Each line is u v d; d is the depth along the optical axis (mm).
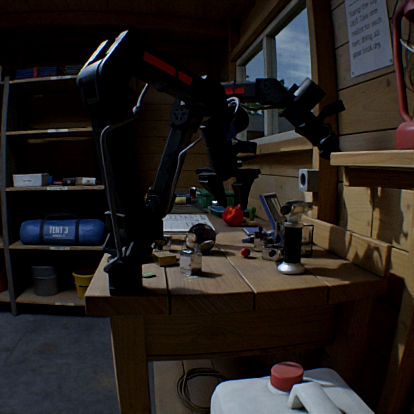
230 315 722
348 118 971
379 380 762
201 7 2124
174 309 610
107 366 1880
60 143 2894
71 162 2924
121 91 557
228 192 1902
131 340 632
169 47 2883
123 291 602
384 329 778
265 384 475
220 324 722
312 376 486
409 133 382
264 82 840
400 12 422
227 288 643
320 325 756
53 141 2881
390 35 709
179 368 1537
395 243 761
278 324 740
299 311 744
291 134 1347
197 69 2981
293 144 1230
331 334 764
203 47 2922
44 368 1765
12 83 2249
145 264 797
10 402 1381
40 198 2918
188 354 722
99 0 2043
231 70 2209
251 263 815
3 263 2923
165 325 706
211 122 754
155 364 1565
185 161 3056
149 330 703
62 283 2898
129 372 639
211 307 619
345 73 961
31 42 2700
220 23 2356
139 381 644
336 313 759
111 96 544
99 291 608
